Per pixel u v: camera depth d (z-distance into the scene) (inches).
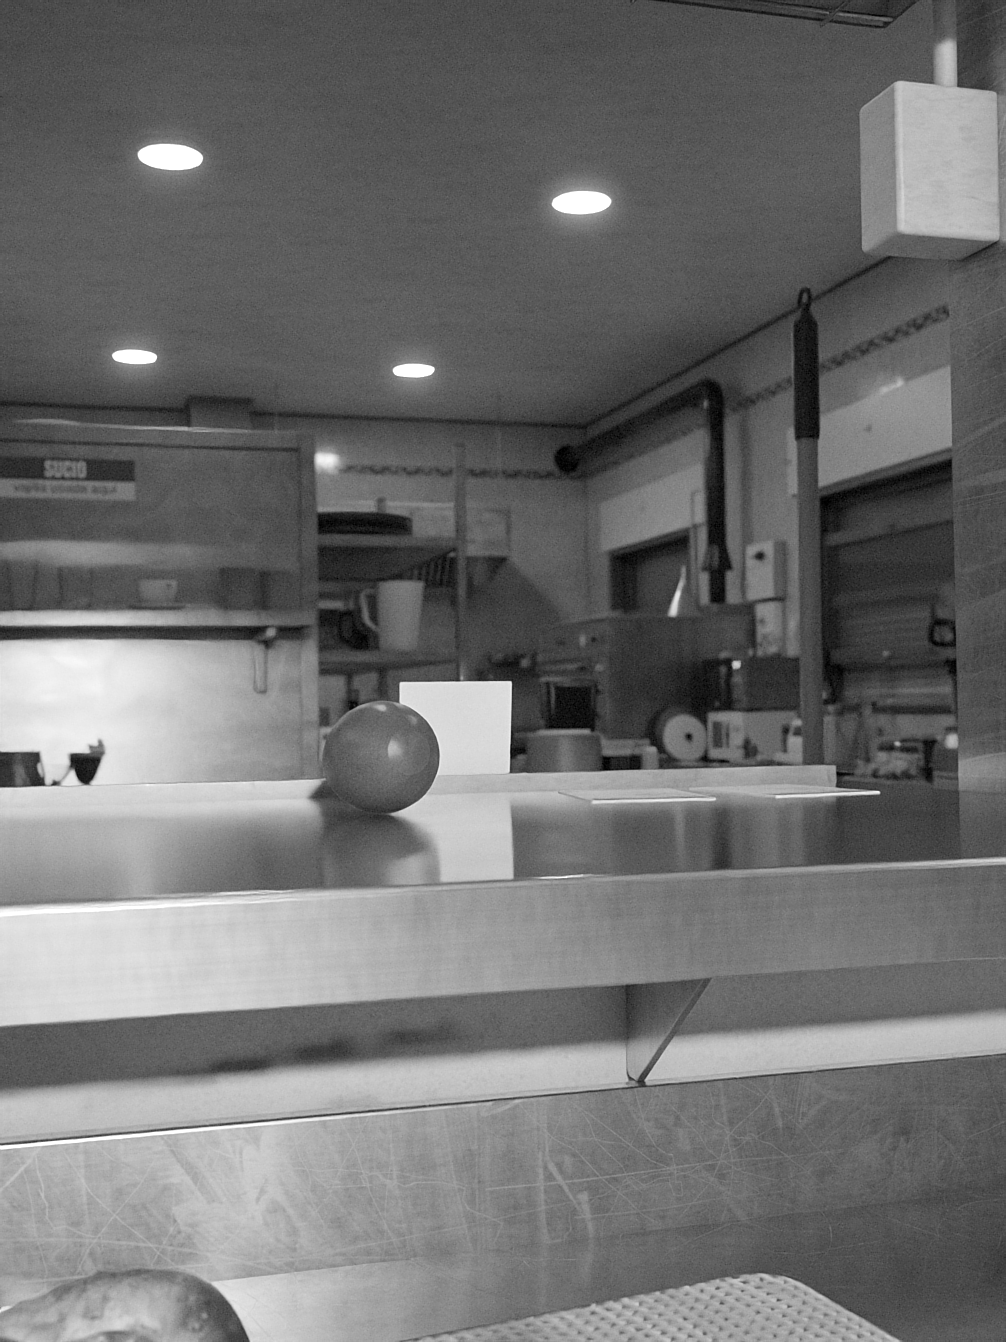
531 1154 24.39
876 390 286.40
